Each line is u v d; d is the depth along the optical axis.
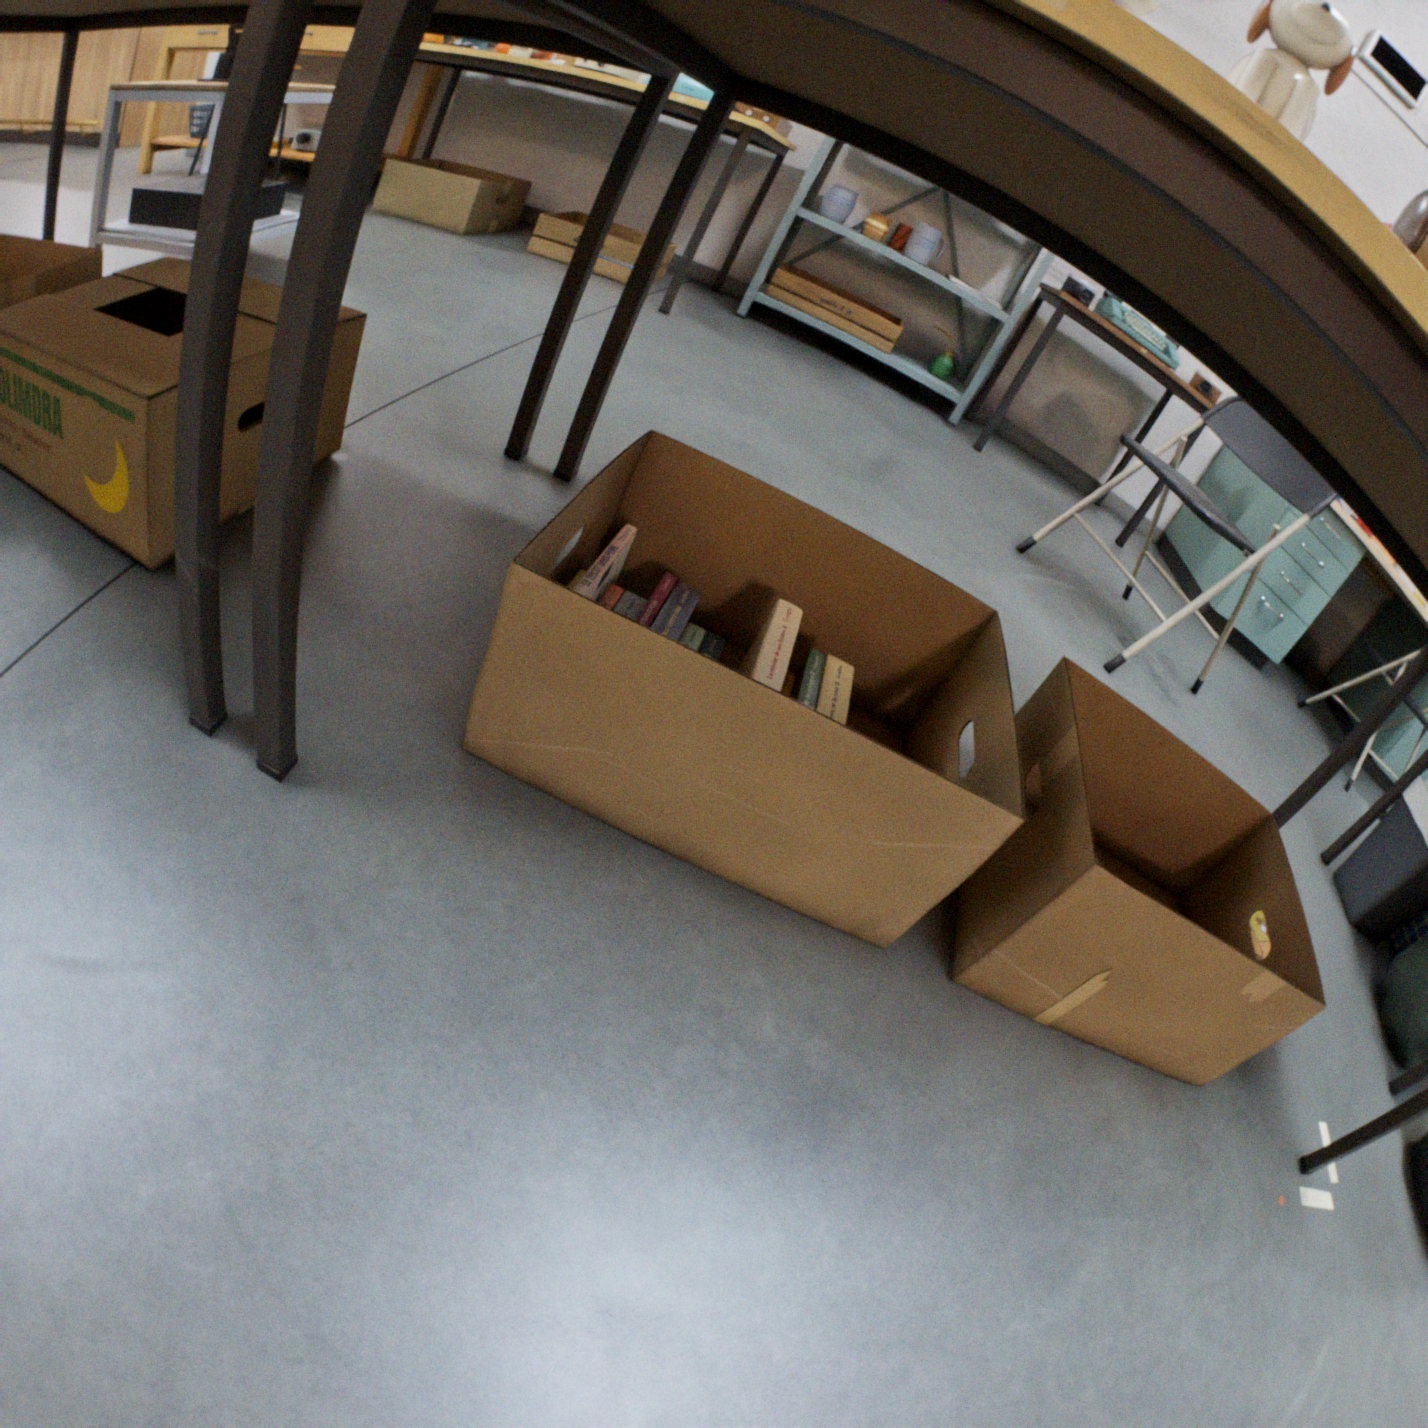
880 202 2.375
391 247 1.883
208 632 0.548
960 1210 0.575
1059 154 0.379
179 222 1.169
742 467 1.473
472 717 0.709
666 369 1.752
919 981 0.760
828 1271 0.500
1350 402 0.416
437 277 1.762
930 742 0.934
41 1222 0.275
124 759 0.559
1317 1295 0.560
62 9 0.515
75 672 0.584
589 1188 0.496
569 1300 0.422
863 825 0.669
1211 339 0.759
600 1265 0.451
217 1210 0.360
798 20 0.336
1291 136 0.157
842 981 0.725
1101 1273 0.550
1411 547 0.778
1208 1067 0.750
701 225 1.943
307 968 0.526
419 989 0.559
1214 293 0.480
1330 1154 0.689
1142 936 0.654
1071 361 2.562
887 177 2.297
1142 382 2.505
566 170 2.535
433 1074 0.514
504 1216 0.455
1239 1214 0.644
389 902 0.600
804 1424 0.387
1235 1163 0.706
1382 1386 0.439
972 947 0.766
